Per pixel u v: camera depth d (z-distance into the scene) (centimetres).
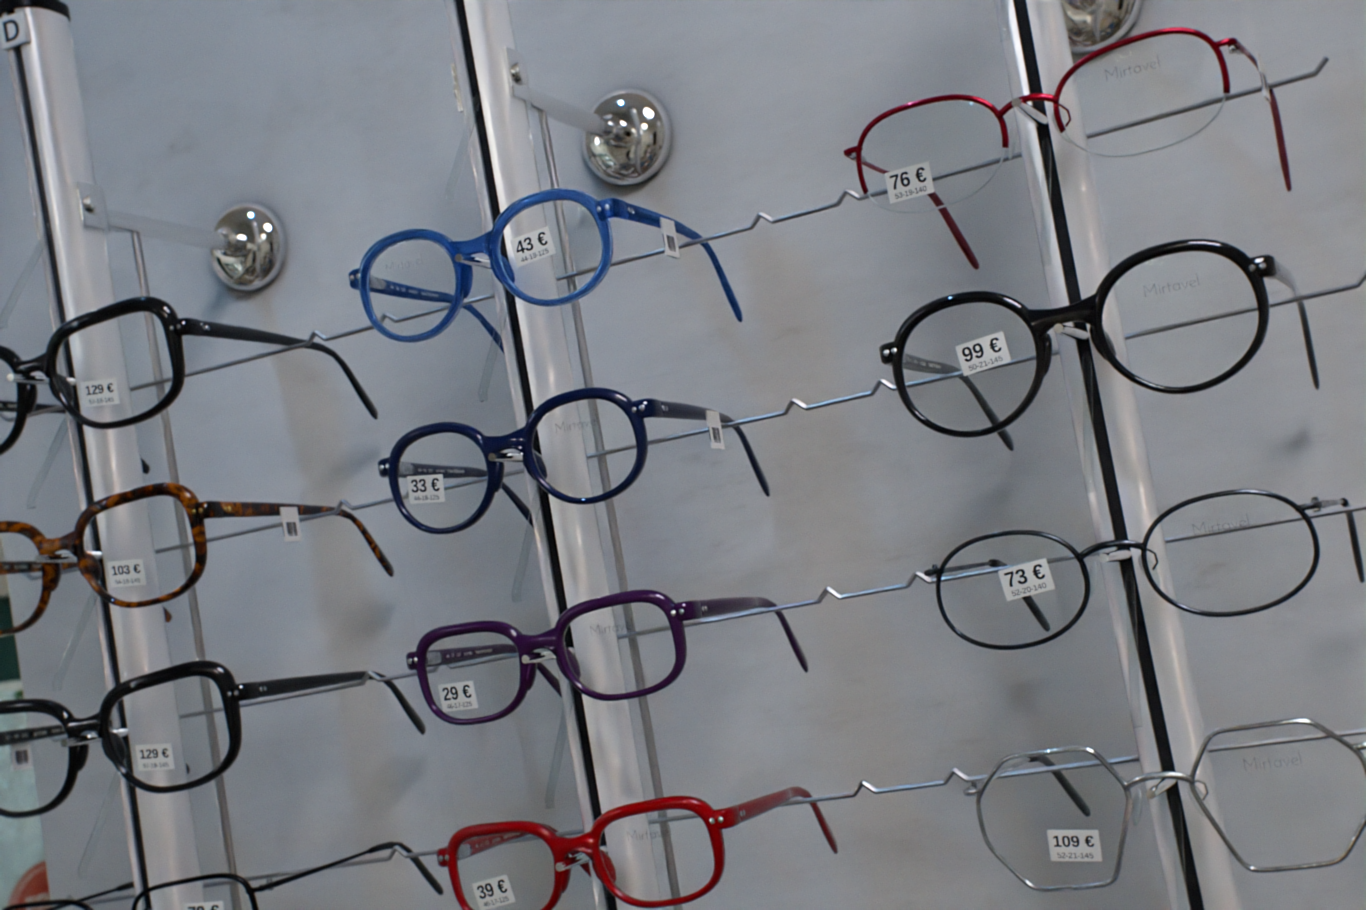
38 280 102.5
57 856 101.6
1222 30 78.1
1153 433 79.0
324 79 95.4
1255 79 77.6
